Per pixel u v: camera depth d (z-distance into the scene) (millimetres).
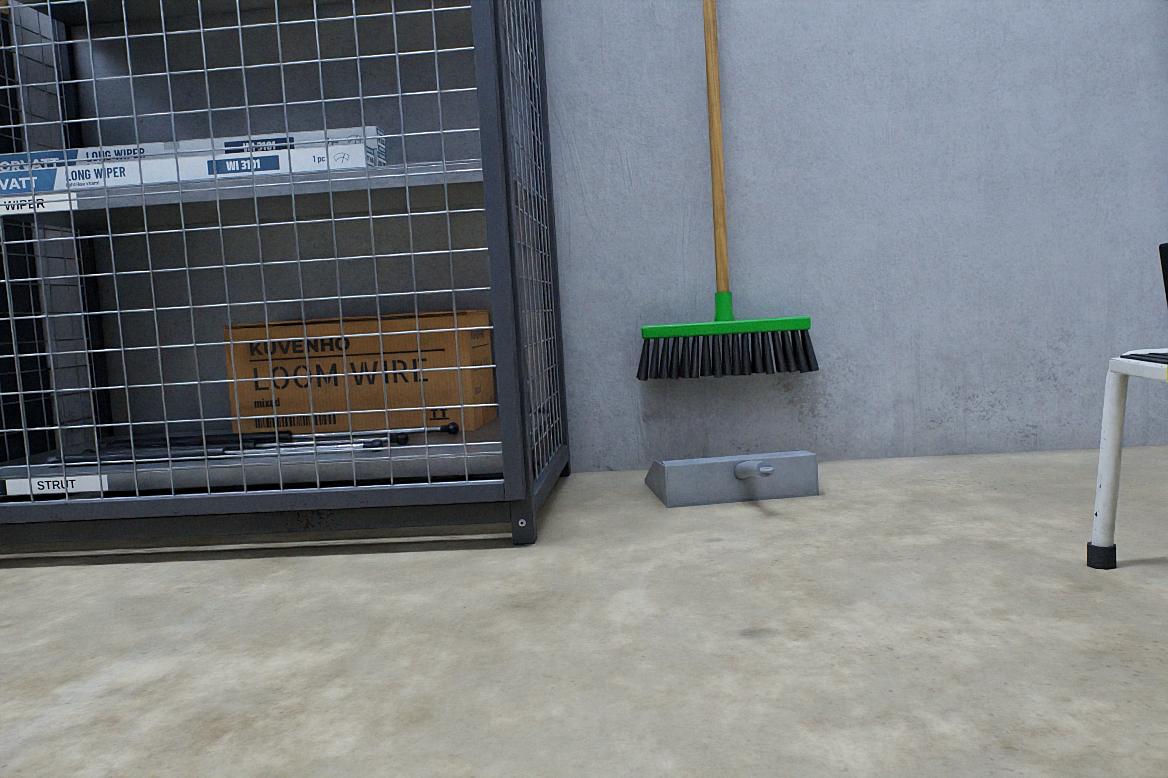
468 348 1509
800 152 1662
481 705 729
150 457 1358
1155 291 1642
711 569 1062
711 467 1399
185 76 1709
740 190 1676
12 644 945
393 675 802
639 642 845
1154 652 752
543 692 747
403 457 1280
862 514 1282
